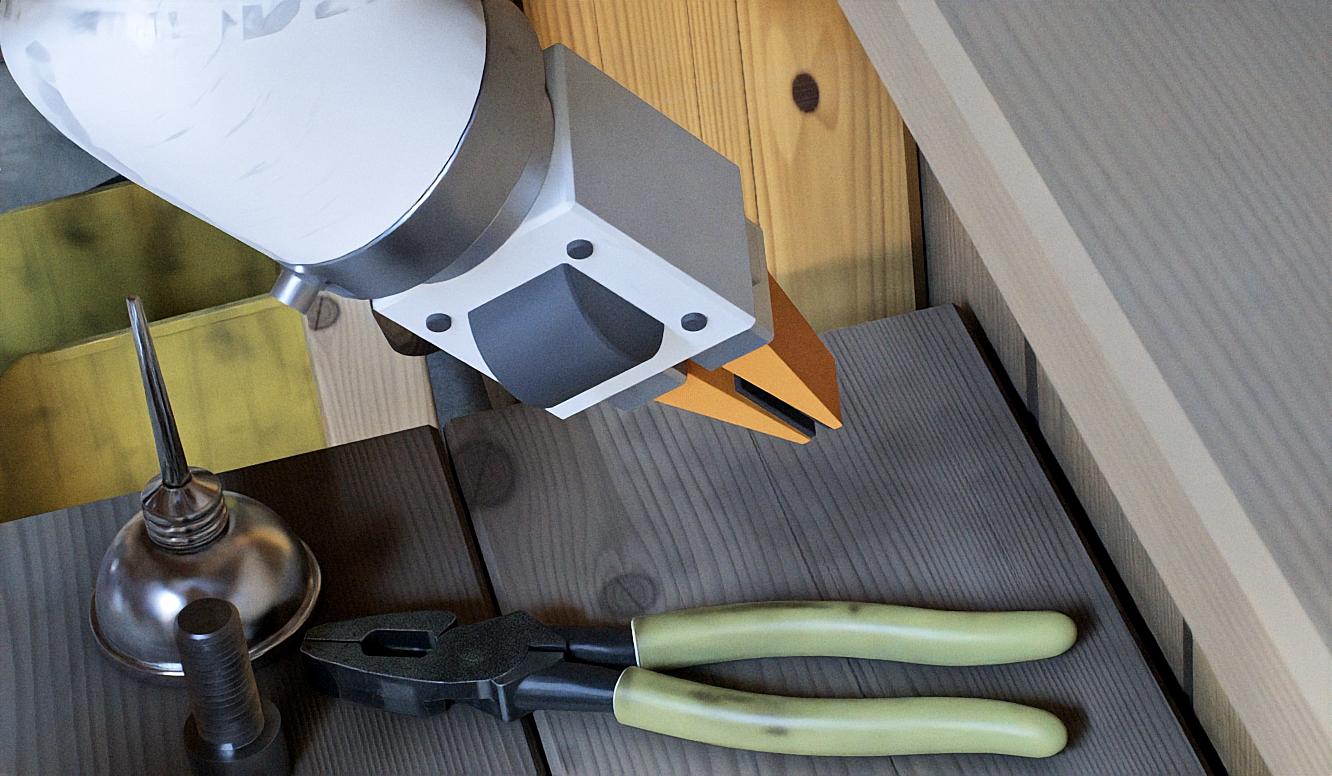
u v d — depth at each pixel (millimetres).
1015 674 1041
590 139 778
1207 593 346
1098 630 1052
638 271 783
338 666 1055
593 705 1039
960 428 1136
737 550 1101
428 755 1042
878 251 1238
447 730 1050
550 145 769
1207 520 341
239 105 699
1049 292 382
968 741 1007
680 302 795
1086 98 398
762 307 825
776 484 1124
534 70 753
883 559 1089
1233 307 364
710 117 1188
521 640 1053
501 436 1161
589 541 1112
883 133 1208
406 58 722
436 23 730
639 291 790
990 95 401
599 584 1095
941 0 418
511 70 747
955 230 1199
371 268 749
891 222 1232
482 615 1090
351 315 1810
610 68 1167
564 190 763
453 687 1043
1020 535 1090
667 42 1166
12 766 1060
